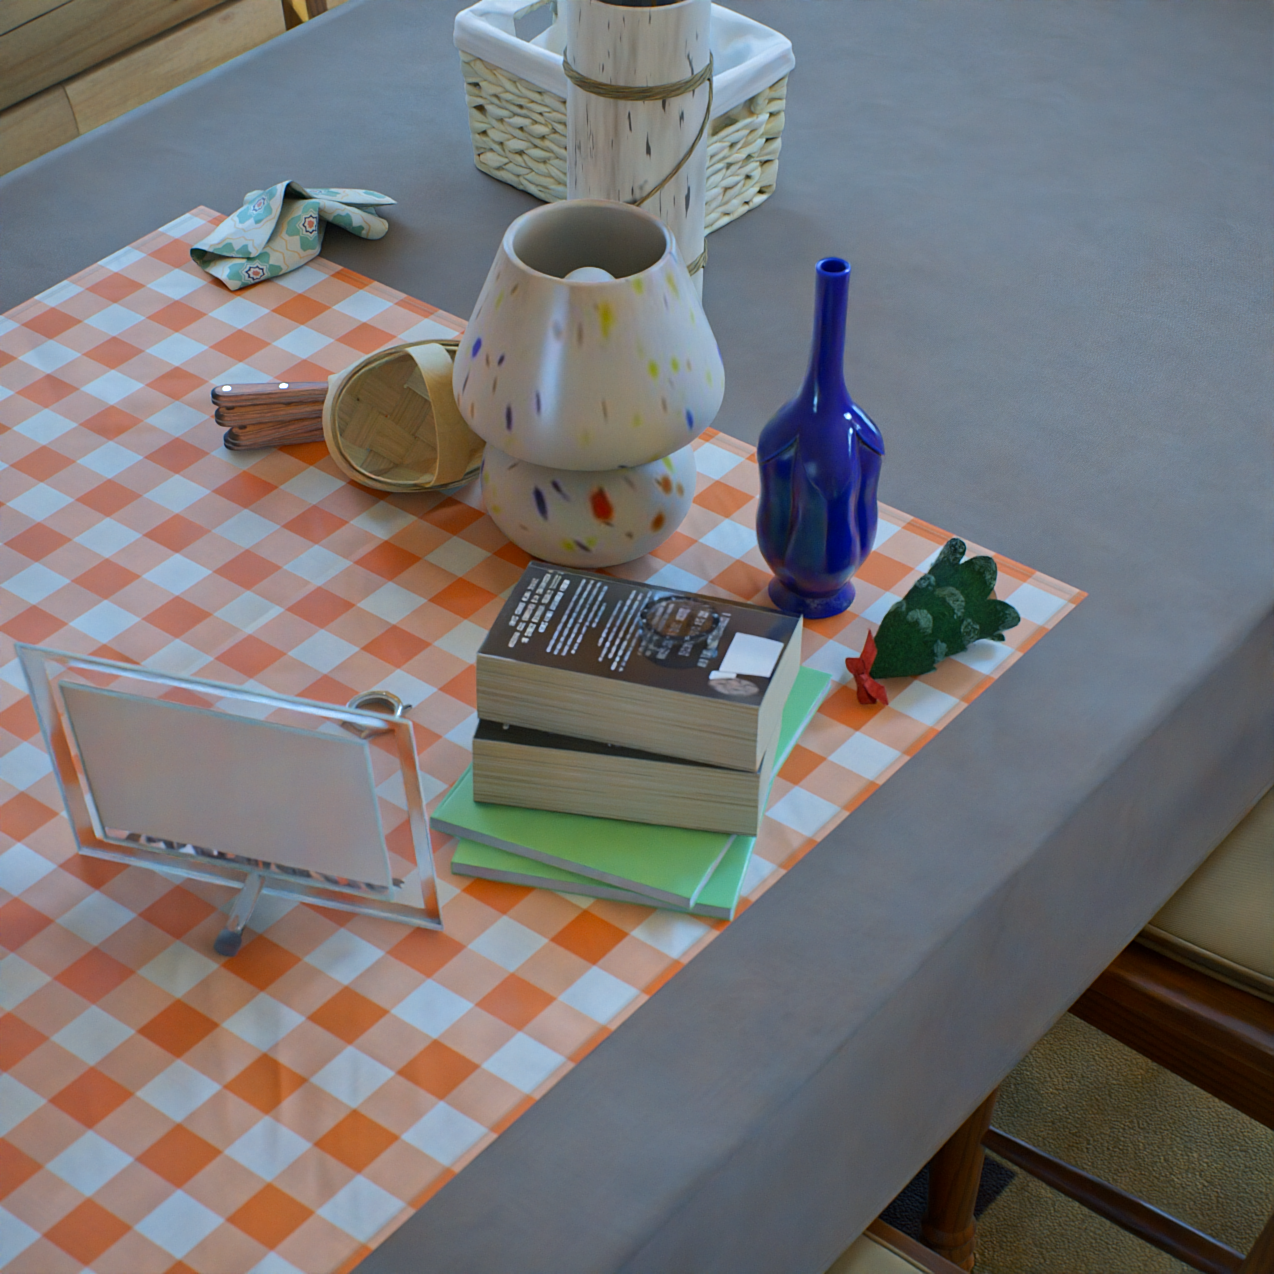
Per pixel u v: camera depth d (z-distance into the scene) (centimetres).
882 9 265.7
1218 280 228.1
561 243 193.0
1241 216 236.3
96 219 233.2
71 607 192.2
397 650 189.1
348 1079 158.9
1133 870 193.0
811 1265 172.8
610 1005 163.7
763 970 166.2
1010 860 172.6
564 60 210.1
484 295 187.4
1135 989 205.6
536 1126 156.5
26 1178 152.9
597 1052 160.9
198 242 227.5
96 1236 149.8
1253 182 240.8
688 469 194.3
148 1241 149.6
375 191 237.4
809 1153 165.7
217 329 220.0
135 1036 161.2
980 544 199.5
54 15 330.4
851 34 261.5
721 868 171.4
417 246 230.4
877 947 167.1
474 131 237.3
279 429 206.0
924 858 173.7
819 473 184.0
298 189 227.8
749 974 165.9
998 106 250.8
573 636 172.1
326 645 189.4
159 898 170.1
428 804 177.1
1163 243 232.6
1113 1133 258.2
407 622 191.5
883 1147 174.9
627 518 190.8
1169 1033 208.2
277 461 206.1
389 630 190.8
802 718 181.2
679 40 205.6
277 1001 163.5
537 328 183.2
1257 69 257.3
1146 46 260.6
